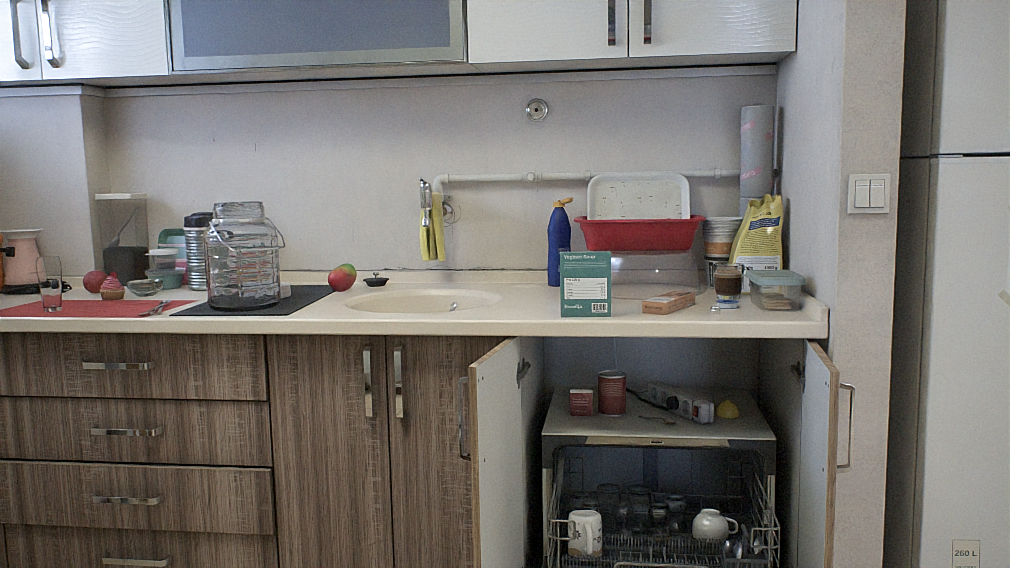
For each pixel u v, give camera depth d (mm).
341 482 2092
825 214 1854
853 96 1717
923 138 1824
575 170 2527
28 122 2622
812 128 1978
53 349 2142
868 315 1771
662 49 2187
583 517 1961
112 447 2168
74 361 2138
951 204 1742
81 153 2612
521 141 2537
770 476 2008
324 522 2113
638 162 2498
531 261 2582
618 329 1878
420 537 2082
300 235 2674
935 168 1755
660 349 2552
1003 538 1818
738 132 2447
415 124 2575
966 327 1770
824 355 1692
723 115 2446
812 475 1753
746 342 2513
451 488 2054
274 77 2522
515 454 1952
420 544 2085
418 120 2572
